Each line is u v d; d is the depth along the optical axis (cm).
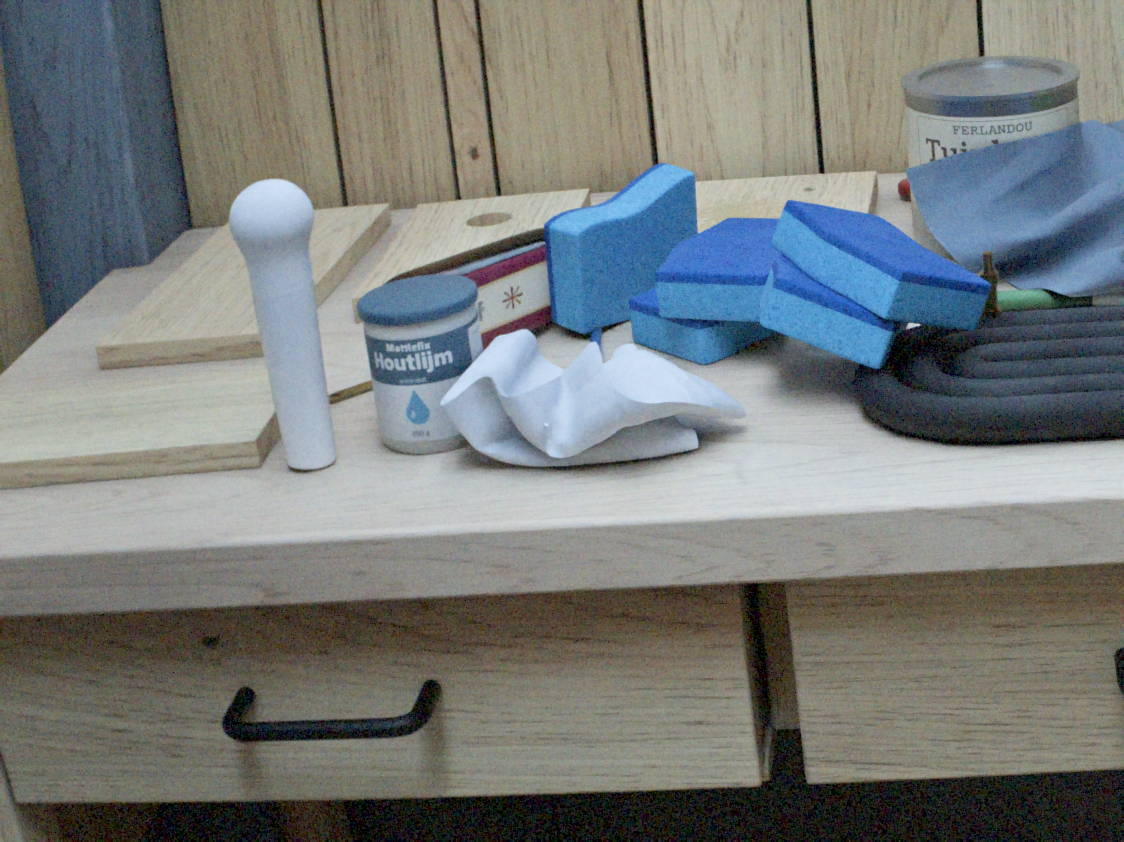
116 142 135.1
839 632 101.7
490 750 104.3
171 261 139.4
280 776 104.8
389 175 146.0
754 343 116.0
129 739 103.9
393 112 144.1
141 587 96.7
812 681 102.8
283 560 96.2
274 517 98.0
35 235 137.7
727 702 103.2
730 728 103.9
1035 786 167.7
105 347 119.0
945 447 101.3
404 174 146.0
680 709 103.4
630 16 141.7
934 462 99.7
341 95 143.4
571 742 104.1
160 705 103.0
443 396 103.0
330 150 145.1
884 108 144.9
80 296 139.7
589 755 104.4
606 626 101.4
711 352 113.1
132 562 96.1
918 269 103.6
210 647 101.7
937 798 168.1
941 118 123.8
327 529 96.4
